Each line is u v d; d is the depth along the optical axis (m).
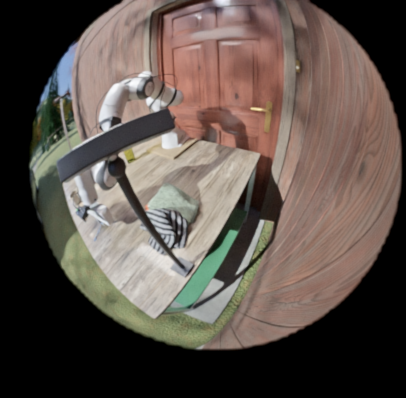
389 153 0.054
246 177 0.765
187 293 0.658
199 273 0.798
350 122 0.189
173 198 0.576
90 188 0.403
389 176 0.052
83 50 1.172
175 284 0.339
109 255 0.377
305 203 0.459
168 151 0.971
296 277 0.232
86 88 1.758
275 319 0.140
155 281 0.337
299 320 0.064
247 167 0.833
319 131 0.452
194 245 0.472
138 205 0.193
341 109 0.238
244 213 1.223
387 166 0.059
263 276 0.631
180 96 0.826
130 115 1.471
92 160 0.117
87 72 1.493
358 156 0.153
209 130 1.263
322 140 0.403
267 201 1.231
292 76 0.646
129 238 0.468
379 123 0.077
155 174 0.805
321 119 0.431
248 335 0.138
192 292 0.668
